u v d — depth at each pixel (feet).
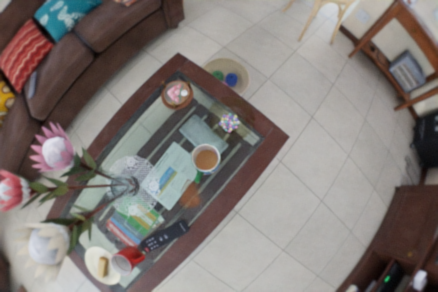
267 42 3.775
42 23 1.778
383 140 3.457
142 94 1.983
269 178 3.255
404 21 1.621
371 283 2.527
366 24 3.098
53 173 3.149
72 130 3.328
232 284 2.896
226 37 3.765
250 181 1.847
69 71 2.146
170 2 2.731
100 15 2.276
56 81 2.066
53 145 0.617
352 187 3.247
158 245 1.656
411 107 3.520
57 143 0.642
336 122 3.480
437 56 1.340
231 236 3.069
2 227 2.711
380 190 3.239
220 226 3.097
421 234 1.628
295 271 2.944
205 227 1.760
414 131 3.285
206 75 2.035
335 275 2.898
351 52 3.643
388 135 3.488
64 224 0.643
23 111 1.947
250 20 3.899
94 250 1.625
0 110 1.699
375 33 2.556
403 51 2.631
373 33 2.606
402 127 3.560
